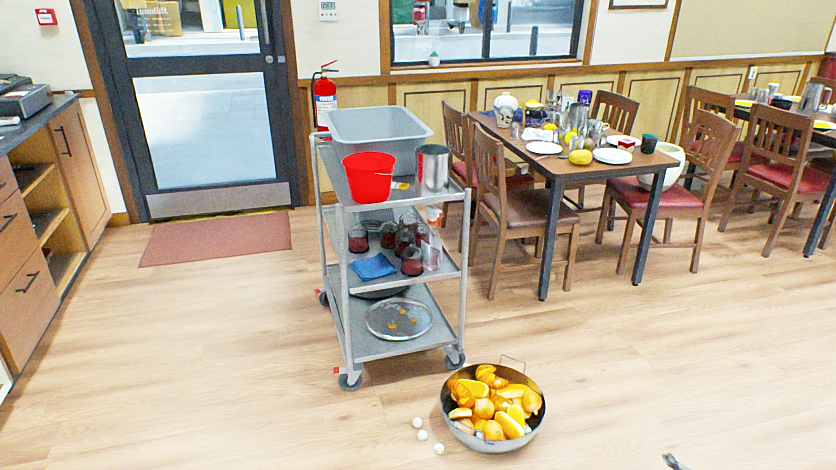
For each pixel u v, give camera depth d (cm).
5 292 212.4
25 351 222.2
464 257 201.7
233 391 220.7
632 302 279.6
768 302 279.7
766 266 313.3
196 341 250.1
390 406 213.3
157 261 317.0
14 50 302.4
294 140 367.0
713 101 342.4
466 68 377.4
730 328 259.6
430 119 386.8
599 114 422.6
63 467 187.2
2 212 217.4
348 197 190.7
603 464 188.6
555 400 216.4
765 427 203.8
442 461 189.7
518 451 193.6
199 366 234.5
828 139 296.1
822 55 452.9
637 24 397.2
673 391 221.0
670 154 281.4
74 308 274.1
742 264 315.4
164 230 354.1
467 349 245.1
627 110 325.2
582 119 279.2
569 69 396.4
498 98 303.9
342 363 236.4
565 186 327.3
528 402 197.3
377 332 224.1
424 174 186.3
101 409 211.7
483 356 240.8
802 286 293.8
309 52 344.8
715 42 419.9
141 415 208.9
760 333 256.1
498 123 309.8
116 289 290.2
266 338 252.2
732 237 346.8
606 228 358.5
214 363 236.3
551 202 254.6
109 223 358.0
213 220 368.1
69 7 300.3
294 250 330.3
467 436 185.5
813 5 428.9
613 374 230.2
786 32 433.4
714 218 373.0
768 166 334.7
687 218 372.9
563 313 270.7
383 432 201.4
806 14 430.9
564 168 247.6
